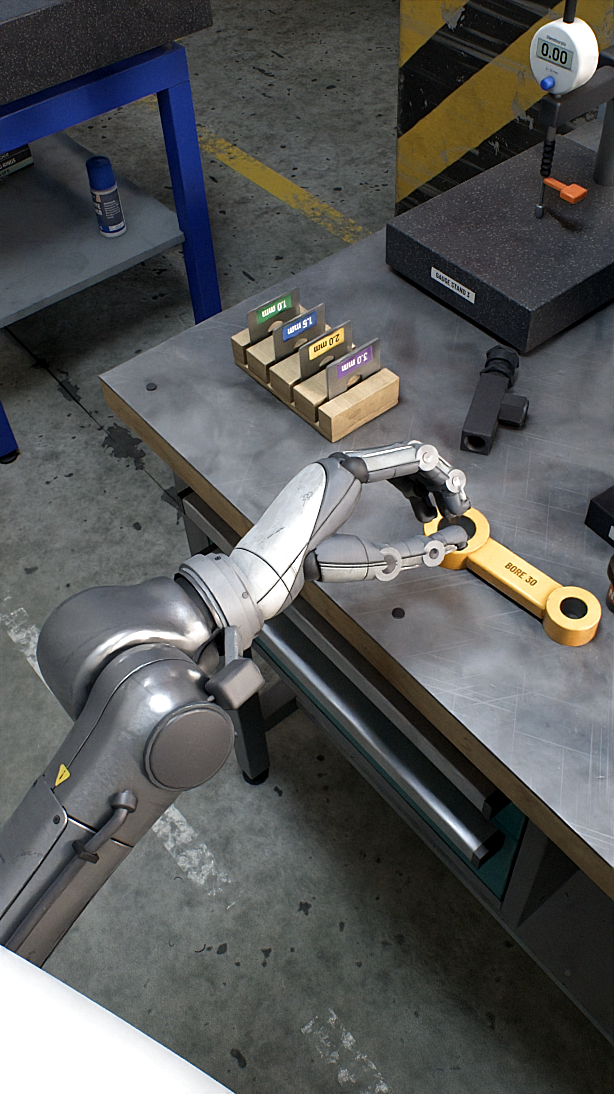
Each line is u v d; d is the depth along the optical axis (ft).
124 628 1.742
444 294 3.184
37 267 6.560
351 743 3.361
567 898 4.156
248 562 1.925
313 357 2.840
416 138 5.255
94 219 6.910
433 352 3.083
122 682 1.643
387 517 2.647
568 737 2.199
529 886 2.735
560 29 2.720
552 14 4.170
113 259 6.579
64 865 1.585
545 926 4.085
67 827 1.587
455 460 2.774
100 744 1.609
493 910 4.140
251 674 1.673
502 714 2.244
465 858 3.038
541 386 2.958
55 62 5.180
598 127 3.940
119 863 1.660
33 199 7.120
